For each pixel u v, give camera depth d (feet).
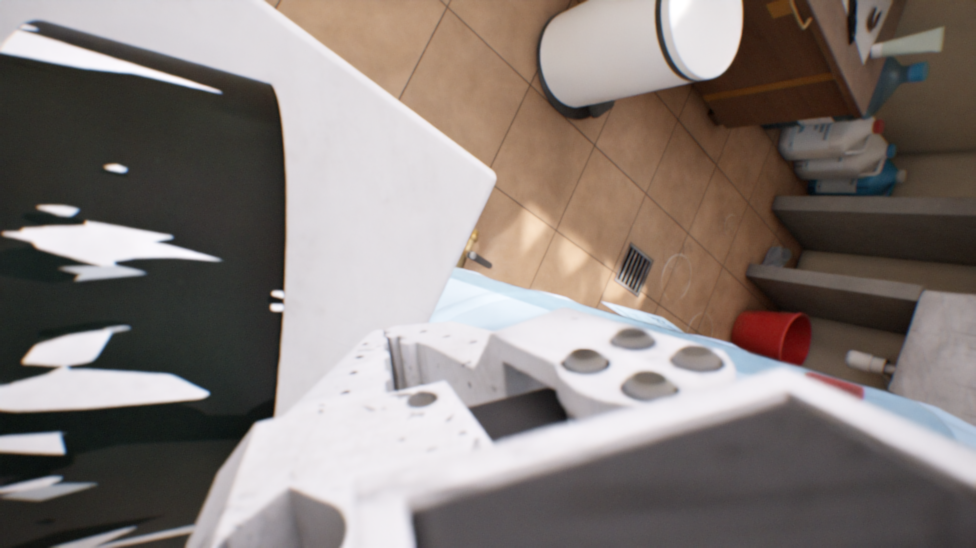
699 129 5.639
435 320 1.799
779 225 7.022
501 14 3.952
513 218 4.326
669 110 5.297
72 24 0.518
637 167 5.140
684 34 3.123
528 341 0.235
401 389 0.395
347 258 0.722
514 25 4.036
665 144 5.339
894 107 6.336
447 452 0.171
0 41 0.490
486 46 3.919
